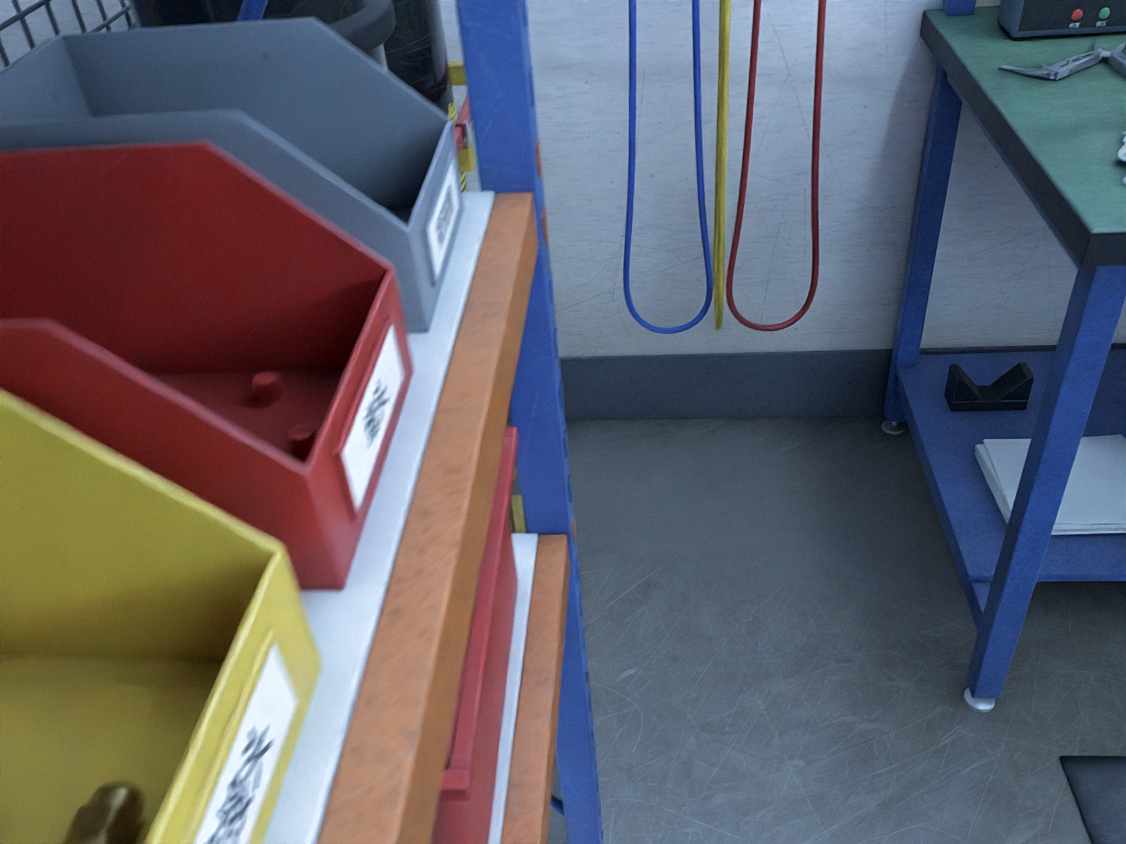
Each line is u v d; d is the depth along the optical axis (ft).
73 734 1.108
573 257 6.135
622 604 5.541
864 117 5.477
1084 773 4.512
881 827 4.400
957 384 5.682
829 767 4.651
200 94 1.993
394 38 3.774
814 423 6.675
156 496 1.012
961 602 5.369
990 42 4.627
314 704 1.131
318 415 1.551
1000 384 5.787
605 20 5.253
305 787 1.047
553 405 2.555
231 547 1.049
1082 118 3.864
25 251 1.549
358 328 1.596
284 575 1.058
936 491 5.417
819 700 4.946
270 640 1.004
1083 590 5.370
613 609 5.517
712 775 4.664
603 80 5.449
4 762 1.085
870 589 5.490
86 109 2.014
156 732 1.101
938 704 4.876
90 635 1.164
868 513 5.960
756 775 4.647
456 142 3.625
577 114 5.576
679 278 6.175
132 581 1.097
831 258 6.020
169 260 1.542
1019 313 6.164
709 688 5.053
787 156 5.644
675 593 5.575
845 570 5.614
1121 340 6.233
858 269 6.053
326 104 1.993
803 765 4.669
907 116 5.457
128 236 1.520
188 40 1.928
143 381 1.078
